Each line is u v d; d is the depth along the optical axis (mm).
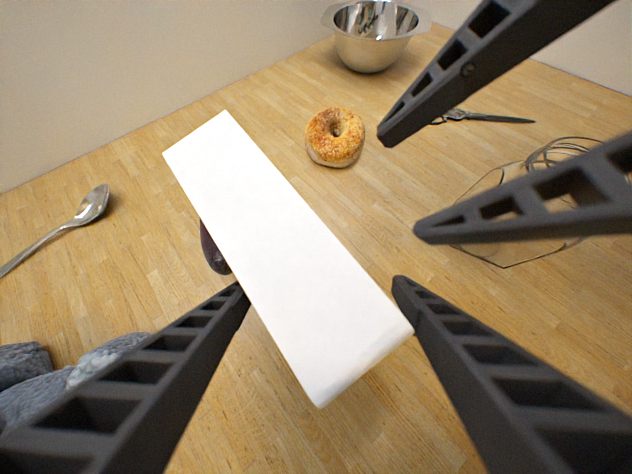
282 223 87
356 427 166
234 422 170
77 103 270
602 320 191
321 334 72
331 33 429
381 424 166
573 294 201
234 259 85
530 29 54
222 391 179
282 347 73
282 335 74
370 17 371
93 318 209
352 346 70
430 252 225
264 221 88
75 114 276
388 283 213
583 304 197
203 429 169
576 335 187
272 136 312
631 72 305
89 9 227
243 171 97
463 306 201
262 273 82
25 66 226
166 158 107
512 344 53
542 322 192
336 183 269
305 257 81
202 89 350
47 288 225
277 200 90
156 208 264
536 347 184
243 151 101
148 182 283
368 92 347
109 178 289
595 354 180
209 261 180
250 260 84
